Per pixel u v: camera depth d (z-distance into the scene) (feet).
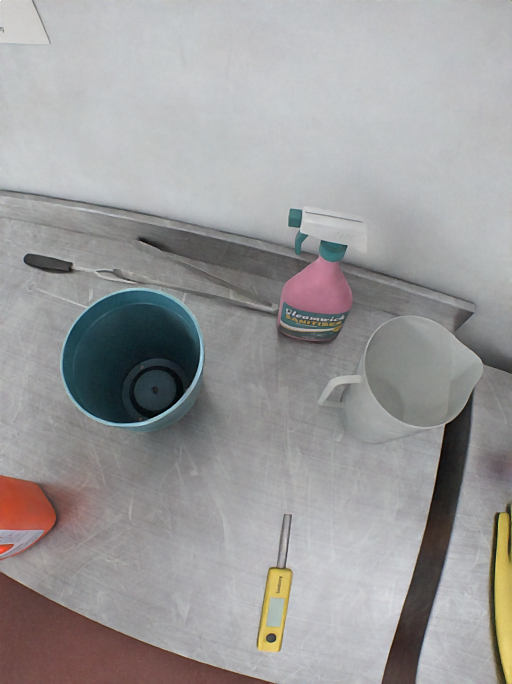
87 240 2.419
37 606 3.843
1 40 1.262
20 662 3.560
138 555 1.659
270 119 1.378
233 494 1.788
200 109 1.421
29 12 1.135
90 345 1.705
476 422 1.907
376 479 1.805
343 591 1.579
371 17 0.896
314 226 1.356
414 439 1.882
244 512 1.752
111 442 1.888
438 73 0.973
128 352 1.943
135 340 1.917
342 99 1.199
